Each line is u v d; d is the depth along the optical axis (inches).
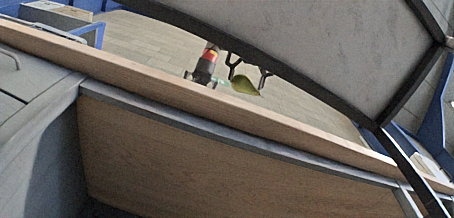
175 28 138.65
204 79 30.06
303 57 13.47
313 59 13.51
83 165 22.61
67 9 53.55
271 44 13.08
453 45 9.67
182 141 19.54
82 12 56.01
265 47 13.21
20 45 13.83
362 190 24.31
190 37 132.27
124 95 15.86
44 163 13.70
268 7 11.77
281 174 21.93
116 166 22.16
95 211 25.63
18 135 8.47
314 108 112.71
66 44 14.54
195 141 19.49
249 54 12.57
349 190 24.11
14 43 13.65
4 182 8.70
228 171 21.73
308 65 13.77
